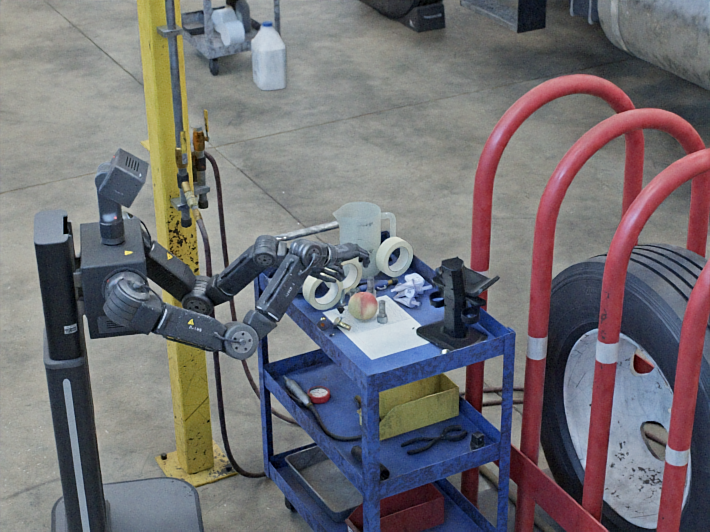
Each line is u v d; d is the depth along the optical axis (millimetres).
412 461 4020
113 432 5024
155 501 4253
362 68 8329
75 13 9384
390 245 4211
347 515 4322
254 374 5353
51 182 6954
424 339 3934
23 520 4583
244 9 8454
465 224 6462
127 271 3627
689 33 6540
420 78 8164
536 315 3931
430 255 6195
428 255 6196
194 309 4065
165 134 4201
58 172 7061
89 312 3668
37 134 7511
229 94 7985
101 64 8474
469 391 4372
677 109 7681
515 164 7054
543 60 8407
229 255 6226
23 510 4630
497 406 5133
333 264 3789
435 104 7796
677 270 3877
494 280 3836
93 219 6573
